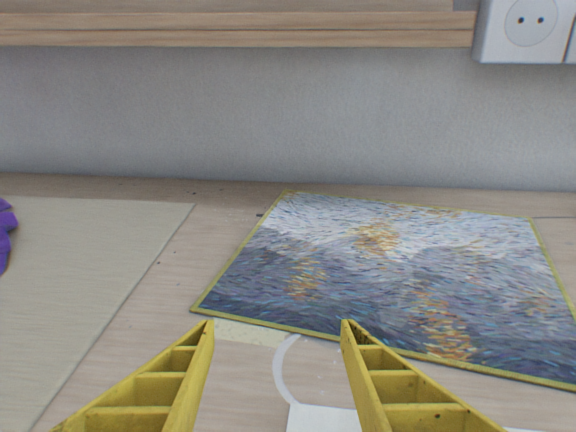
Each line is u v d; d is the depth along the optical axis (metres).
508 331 0.299
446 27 0.365
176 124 0.558
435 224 0.447
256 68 0.515
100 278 0.363
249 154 0.566
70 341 0.295
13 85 0.560
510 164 0.532
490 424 0.090
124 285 0.354
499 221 0.452
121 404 0.104
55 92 0.558
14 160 0.610
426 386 0.107
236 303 0.329
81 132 0.579
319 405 0.248
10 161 0.612
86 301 0.335
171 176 0.593
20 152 0.604
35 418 0.240
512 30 0.431
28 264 0.384
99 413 0.093
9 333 0.302
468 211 0.474
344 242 0.414
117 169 0.598
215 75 0.524
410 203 0.495
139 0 0.467
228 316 0.316
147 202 0.505
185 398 0.101
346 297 0.335
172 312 0.325
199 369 0.118
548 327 0.303
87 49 0.528
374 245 0.408
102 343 0.295
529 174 0.535
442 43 0.371
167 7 0.467
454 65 0.489
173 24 0.389
